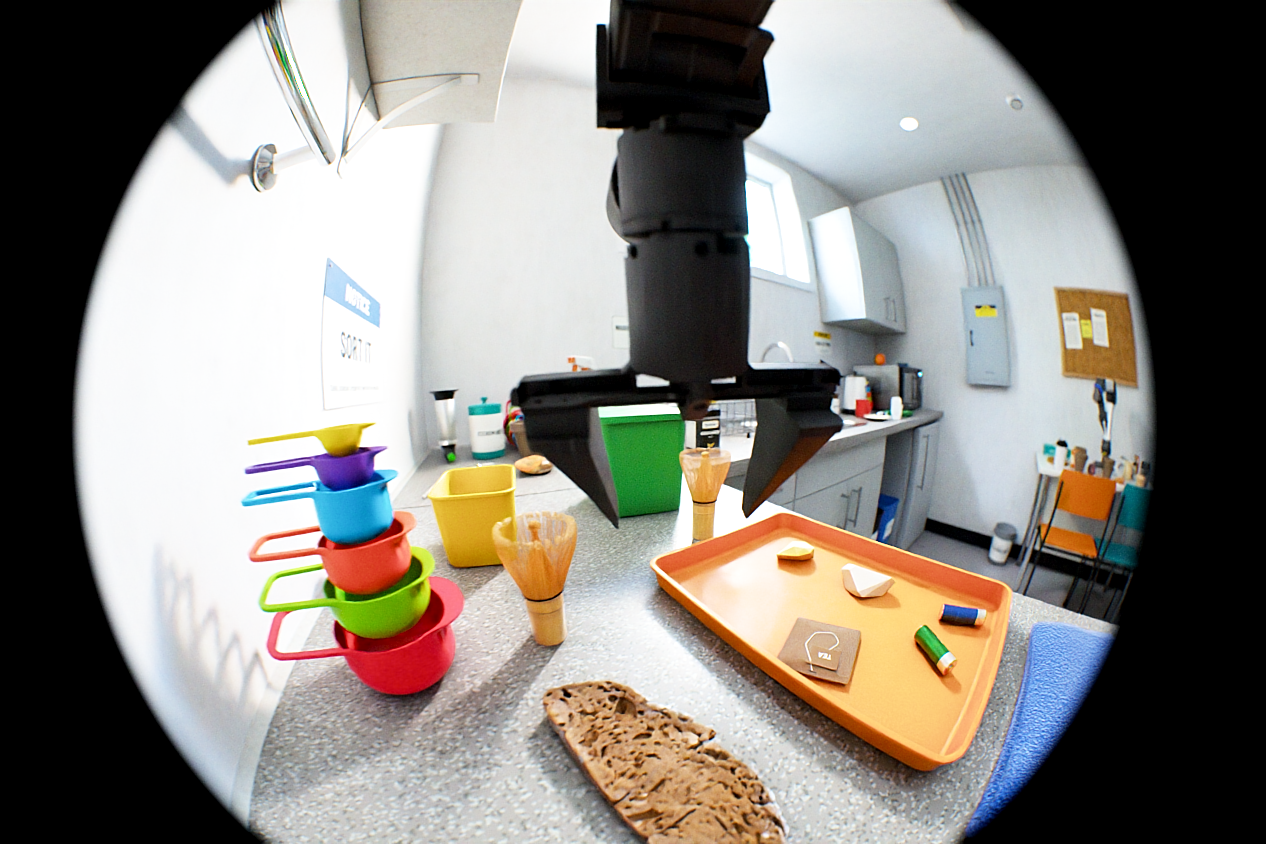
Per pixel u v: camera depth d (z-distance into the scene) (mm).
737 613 248
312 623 189
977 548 1266
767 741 121
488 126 971
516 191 1073
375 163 368
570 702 156
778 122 1239
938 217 1292
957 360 1457
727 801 82
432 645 162
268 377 192
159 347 51
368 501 152
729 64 75
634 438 467
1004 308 974
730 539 358
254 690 78
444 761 107
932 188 1234
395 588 202
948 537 1534
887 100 722
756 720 139
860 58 533
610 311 1279
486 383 1134
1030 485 911
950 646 126
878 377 1682
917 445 1403
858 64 578
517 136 1027
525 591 215
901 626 174
